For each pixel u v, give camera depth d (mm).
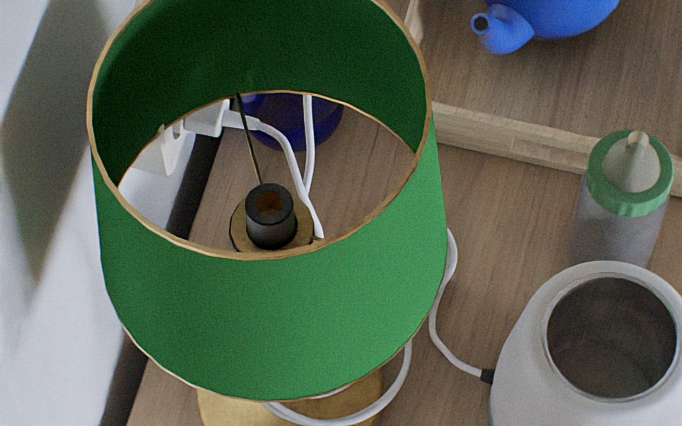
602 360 1203
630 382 1196
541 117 1320
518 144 1299
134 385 1303
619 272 1114
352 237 849
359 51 977
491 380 1194
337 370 951
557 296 1106
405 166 1309
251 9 962
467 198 1296
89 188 1067
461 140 1300
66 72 968
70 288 1074
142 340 969
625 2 1367
